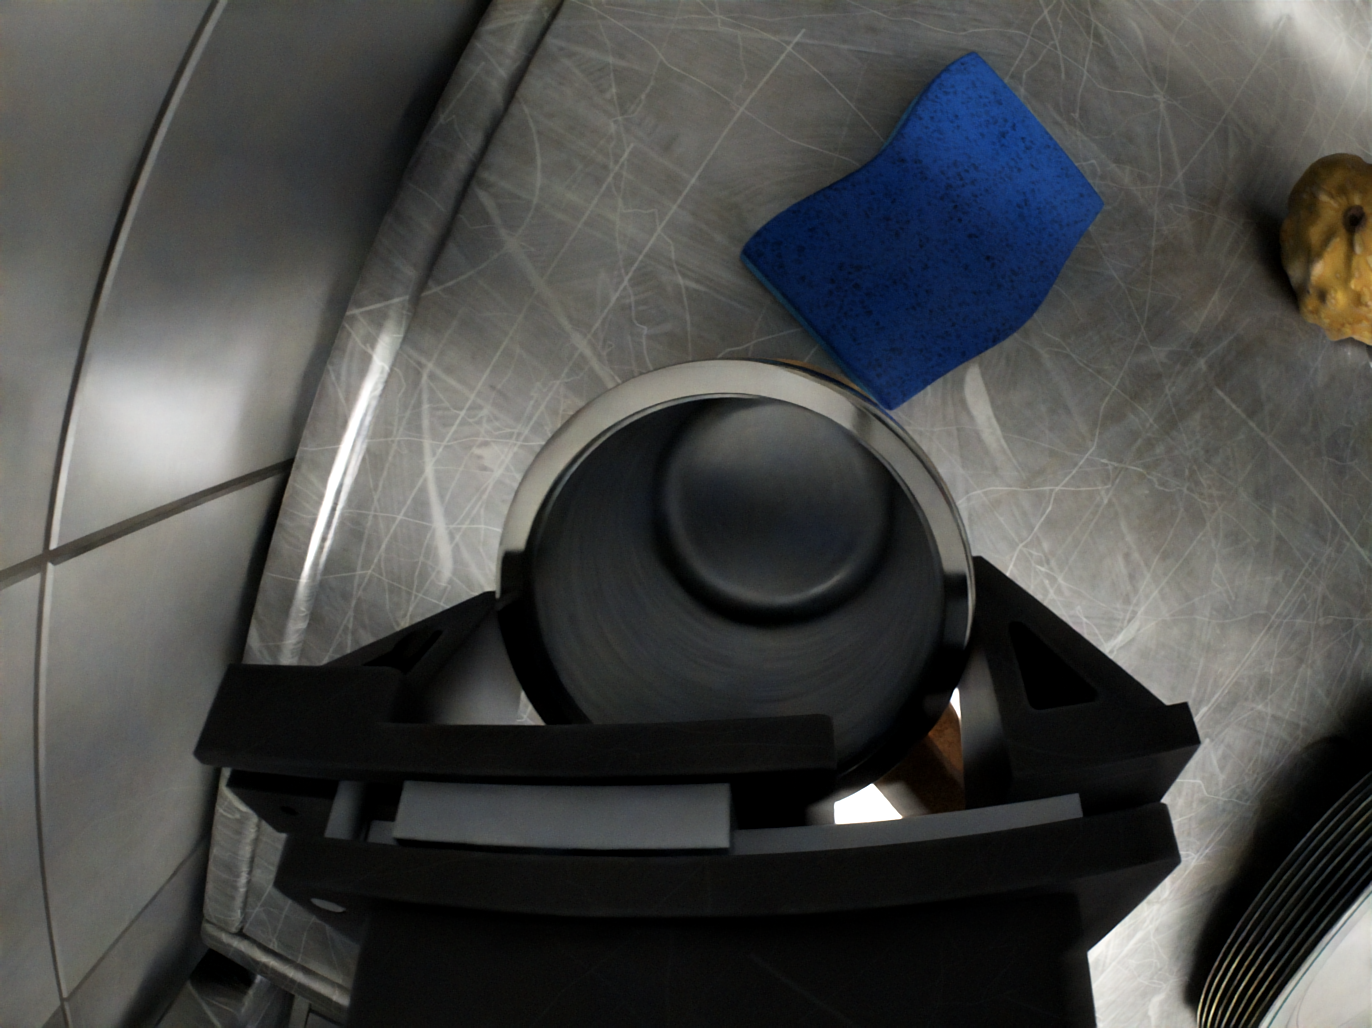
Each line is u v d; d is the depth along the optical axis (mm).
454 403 259
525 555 133
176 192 146
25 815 156
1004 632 123
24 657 146
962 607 121
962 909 72
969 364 252
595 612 166
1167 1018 315
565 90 238
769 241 220
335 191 222
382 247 242
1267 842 290
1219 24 220
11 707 143
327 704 99
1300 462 254
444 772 89
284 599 267
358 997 72
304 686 102
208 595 250
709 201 245
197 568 234
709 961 72
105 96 107
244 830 290
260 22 141
